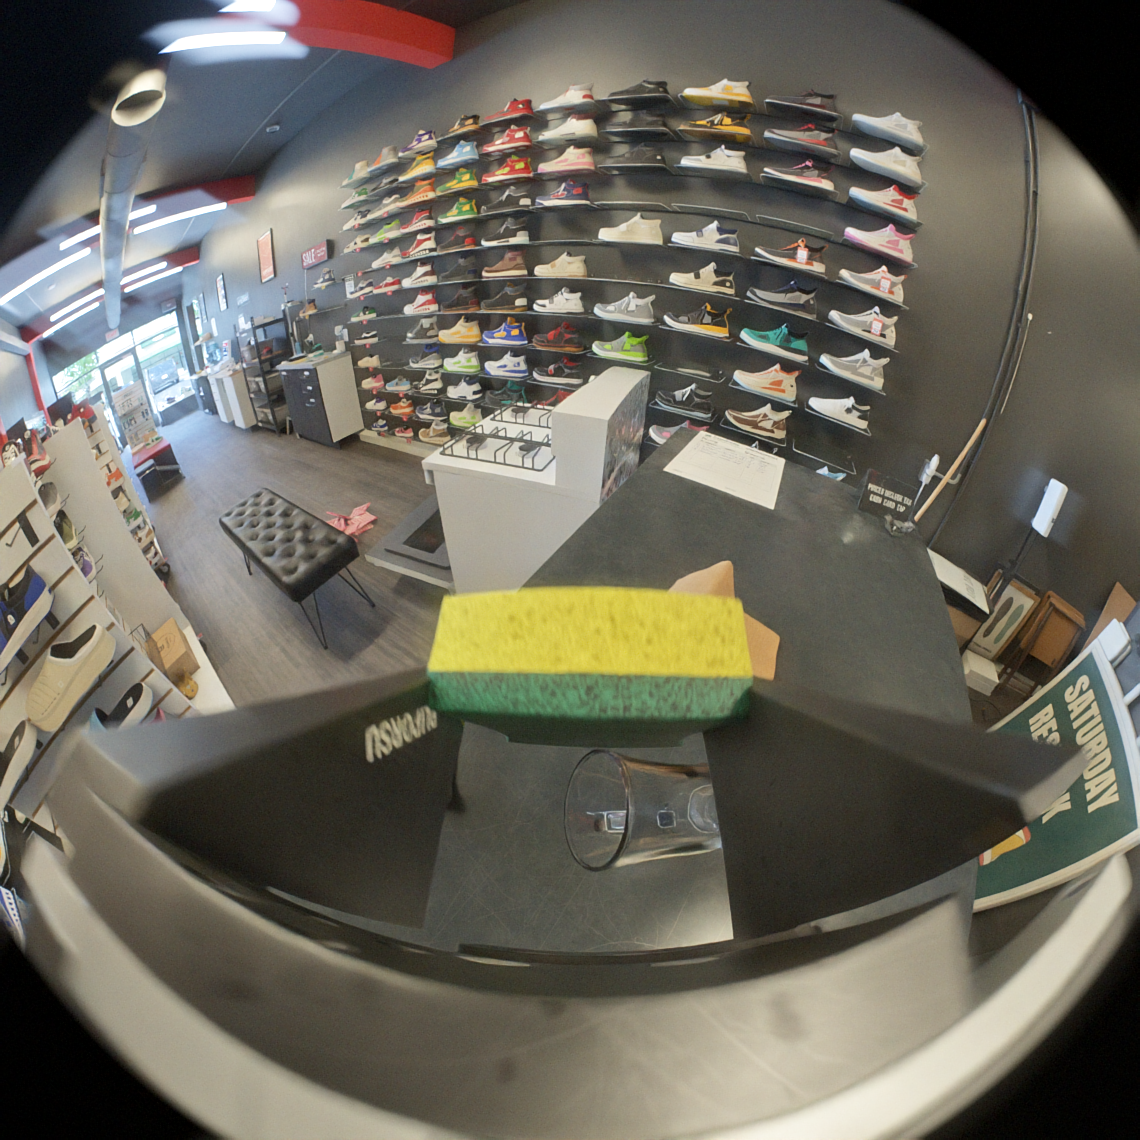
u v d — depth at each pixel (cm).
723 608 8.1
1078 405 56.6
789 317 132.5
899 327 105.5
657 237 128.6
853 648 39.6
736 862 6.4
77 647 31.1
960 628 132.8
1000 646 136.3
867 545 56.4
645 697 7.0
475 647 8.0
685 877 22.9
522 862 23.8
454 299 194.9
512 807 27.1
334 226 201.3
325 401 284.1
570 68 79.2
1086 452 62.3
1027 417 82.7
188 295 405.9
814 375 142.5
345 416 310.5
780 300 120.0
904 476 141.8
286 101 79.5
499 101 103.5
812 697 5.9
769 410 153.7
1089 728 33.7
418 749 7.0
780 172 81.7
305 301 270.7
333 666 151.3
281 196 192.3
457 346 231.7
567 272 156.8
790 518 60.5
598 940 19.4
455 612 8.6
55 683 23.3
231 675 139.0
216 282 328.0
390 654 159.2
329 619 170.9
